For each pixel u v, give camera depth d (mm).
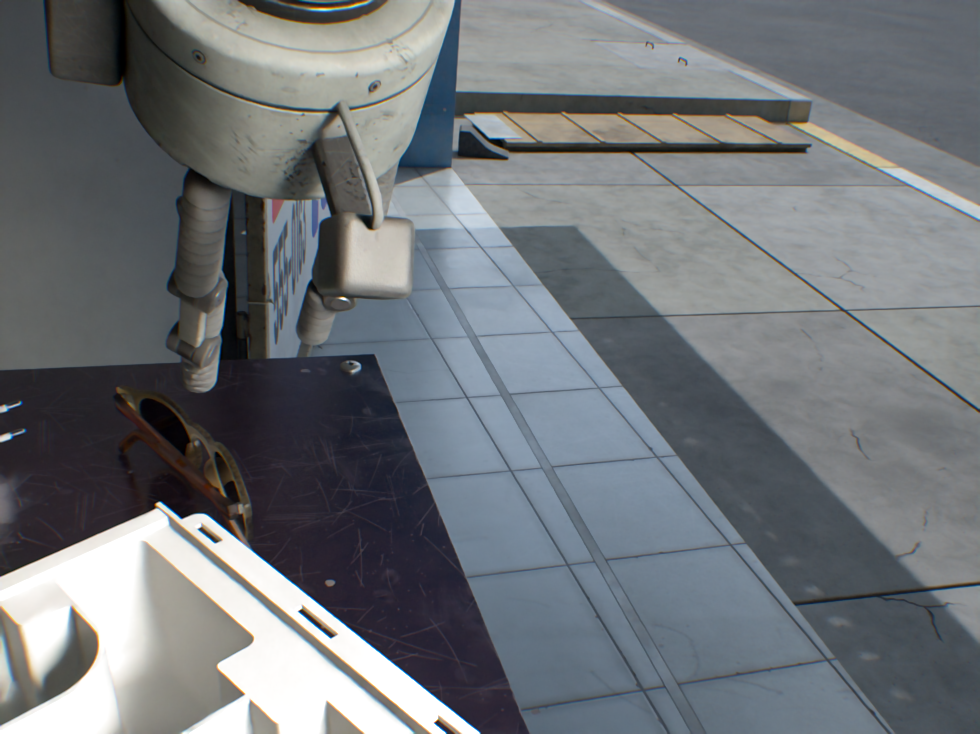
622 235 3542
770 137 4771
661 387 2555
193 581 418
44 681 410
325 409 749
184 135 335
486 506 2040
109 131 1658
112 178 1691
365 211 328
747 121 5062
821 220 3871
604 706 1589
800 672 1689
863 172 4539
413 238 323
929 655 1752
